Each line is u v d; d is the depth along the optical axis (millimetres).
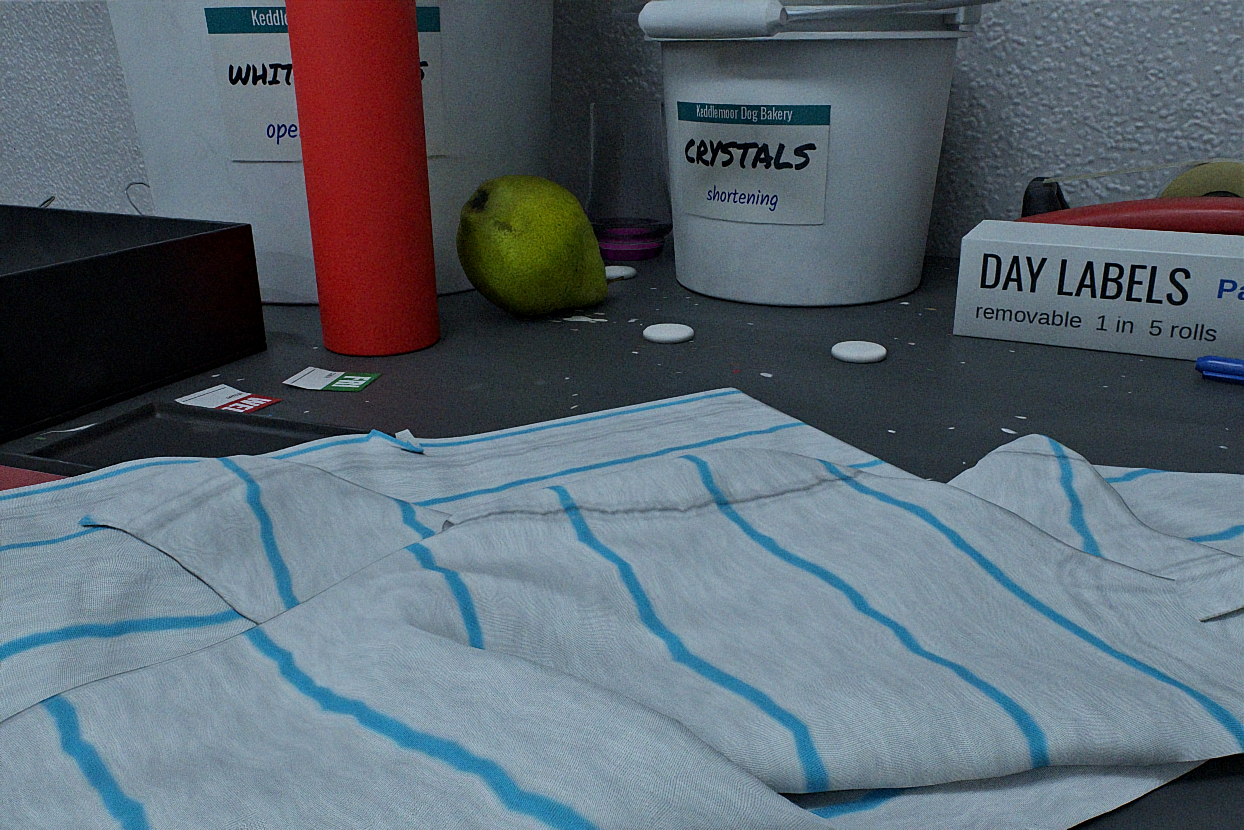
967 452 371
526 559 270
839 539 280
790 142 536
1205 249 466
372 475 337
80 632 238
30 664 229
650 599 257
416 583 245
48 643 234
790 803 172
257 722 218
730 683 214
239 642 246
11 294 383
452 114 571
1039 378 450
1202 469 354
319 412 417
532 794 179
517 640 239
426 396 435
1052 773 203
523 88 608
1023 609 250
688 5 497
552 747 183
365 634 228
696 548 279
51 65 1019
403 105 462
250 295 489
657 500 298
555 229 524
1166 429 390
